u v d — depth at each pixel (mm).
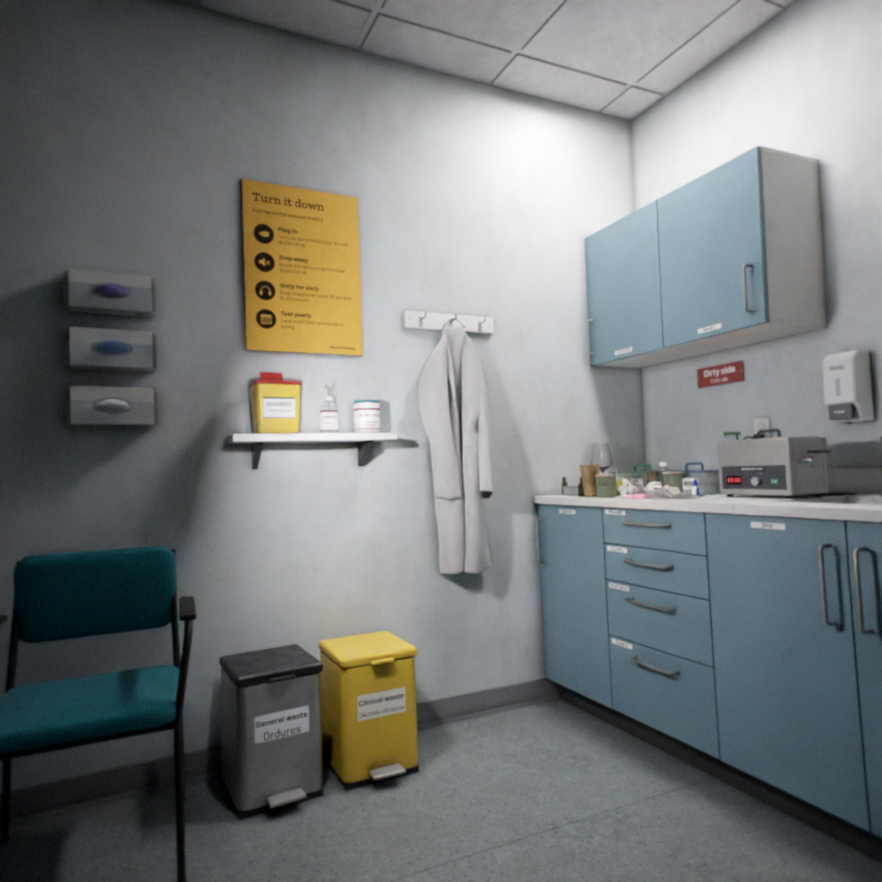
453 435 2693
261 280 2481
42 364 2172
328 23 2549
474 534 2656
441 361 2692
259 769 2055
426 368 2691
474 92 2951
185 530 2328
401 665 2278
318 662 2167
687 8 2549
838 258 2395
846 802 1729
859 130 2332
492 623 2838
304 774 2120
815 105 2474
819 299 2421
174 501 2318
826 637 1764
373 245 2699
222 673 2247
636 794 2091
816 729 1795
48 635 2037
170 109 2391
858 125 2335
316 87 2633
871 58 2299
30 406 2151
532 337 3013
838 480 2386
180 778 1746
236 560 2396
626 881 1667
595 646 2615
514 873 1710
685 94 3027
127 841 1940
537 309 3033
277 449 2482
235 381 2431
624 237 2922
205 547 2354
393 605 2647
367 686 2221
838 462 2400
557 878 1685
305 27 2568
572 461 3070
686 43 2759
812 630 1798
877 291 2276
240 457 2423
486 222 2940
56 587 2025
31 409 2152
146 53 2368
